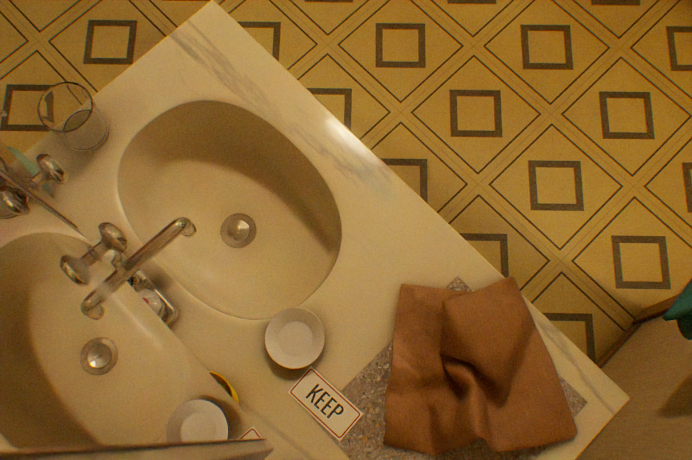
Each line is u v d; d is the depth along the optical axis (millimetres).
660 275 1886
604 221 1927
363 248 1066
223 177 1238
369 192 1090
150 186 1210
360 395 1007
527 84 2038
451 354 977
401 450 987
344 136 1115
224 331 1034
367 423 997
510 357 990
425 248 1065
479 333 969
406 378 988
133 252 1067
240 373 1018
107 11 2114
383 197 1087
